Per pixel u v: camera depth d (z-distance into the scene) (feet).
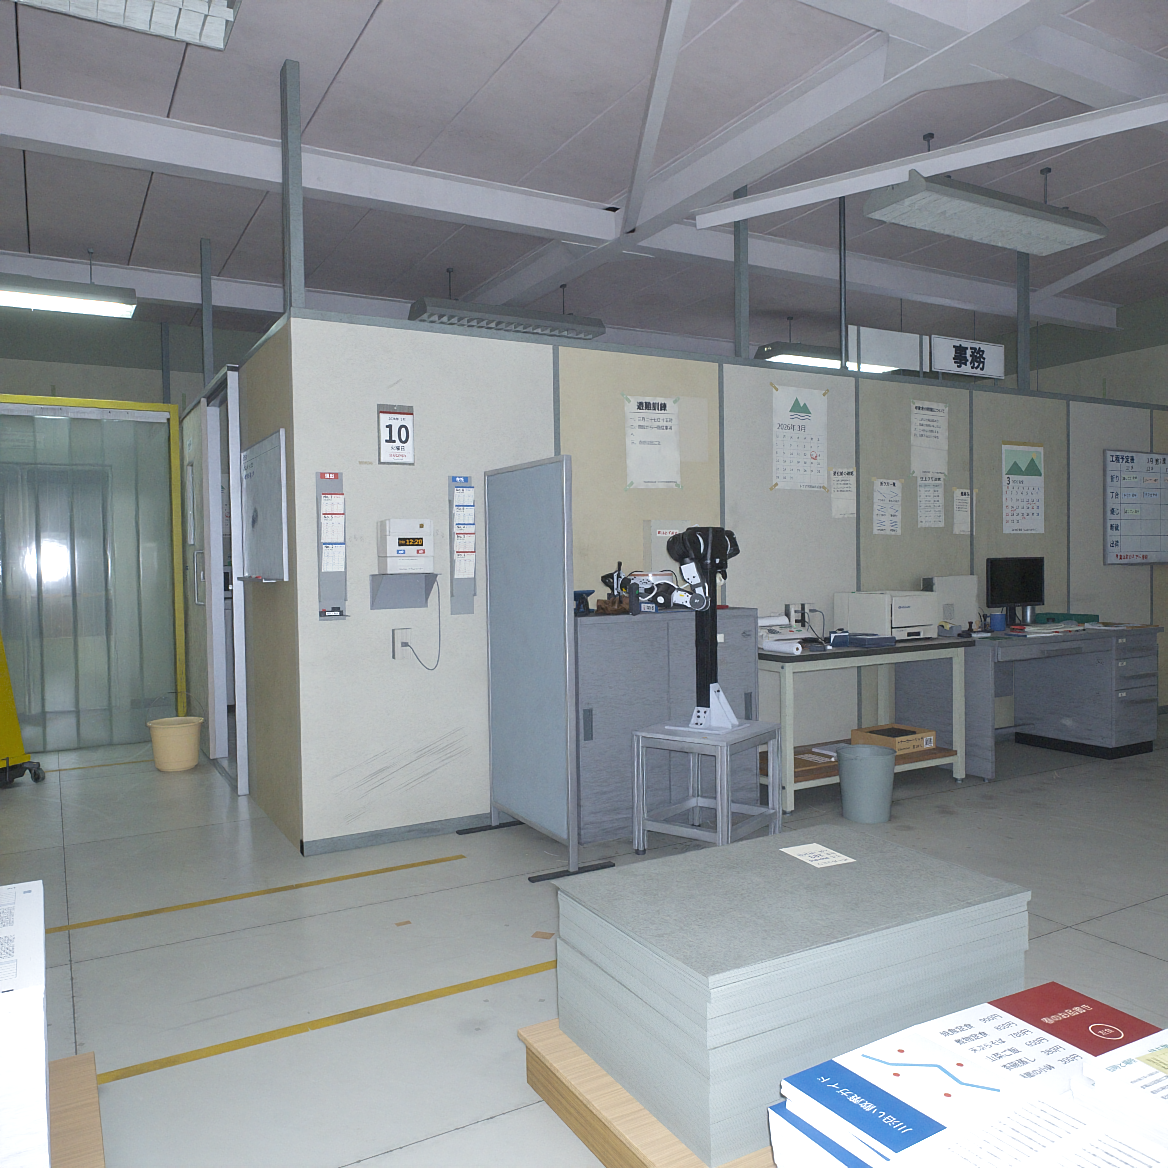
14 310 23.093
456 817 13.029
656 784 12.971
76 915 10.152
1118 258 17.841
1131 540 20.532
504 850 12.171
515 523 12.271
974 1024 5.474
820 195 14.364
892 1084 4.590
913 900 6.226
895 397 17.049
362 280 21.199
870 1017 5.763
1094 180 16.101
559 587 11.264
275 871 11.489
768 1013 5.385
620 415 14.221
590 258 17.765
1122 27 11.380
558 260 19.019
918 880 6.603
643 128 12.104
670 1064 5.516
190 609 19.815
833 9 9.811
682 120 13.635
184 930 9.691
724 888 6.505
